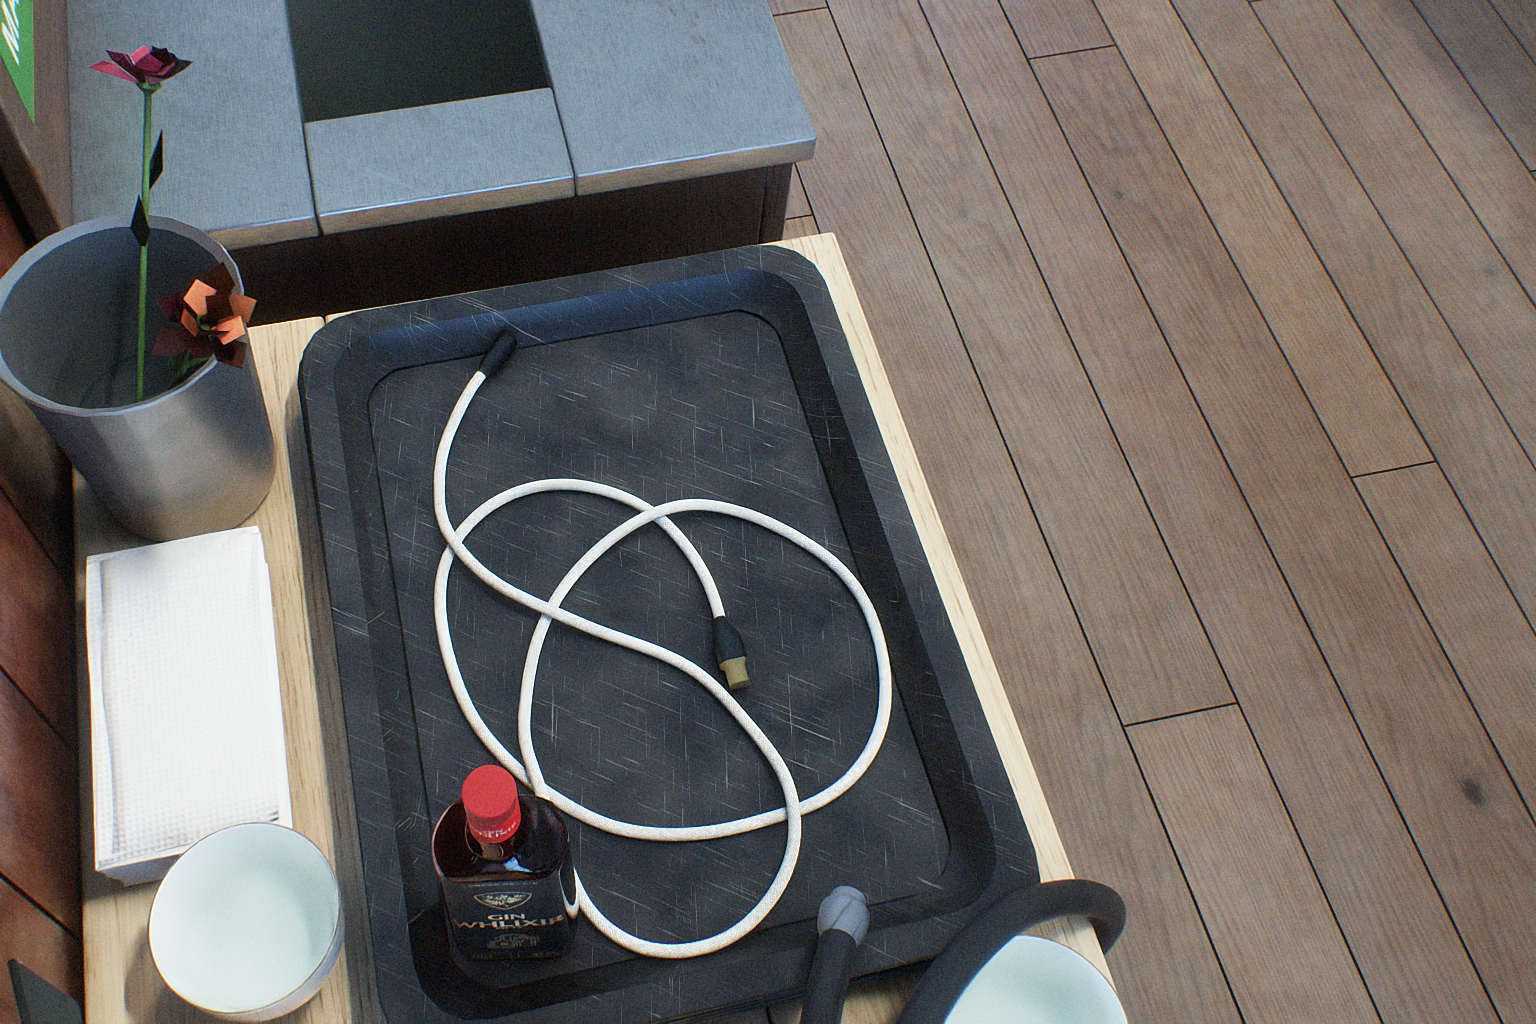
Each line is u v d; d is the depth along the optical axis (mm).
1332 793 1699
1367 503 1898
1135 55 2313
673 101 952
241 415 775
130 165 918
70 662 806
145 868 717
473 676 772
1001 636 1796
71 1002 561
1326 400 1981
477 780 560
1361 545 1867
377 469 836
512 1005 678
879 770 748
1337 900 1636
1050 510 1888
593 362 877
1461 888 1643
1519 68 2308
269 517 847
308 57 1179
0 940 627
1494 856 1662
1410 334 2038
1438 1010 1576
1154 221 2139
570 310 881
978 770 729
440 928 703
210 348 633
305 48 1171
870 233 2123
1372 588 1836
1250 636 1800
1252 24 2351
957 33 2335
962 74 2289
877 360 909
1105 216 2143
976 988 695
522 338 881
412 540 813
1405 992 1585
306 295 972
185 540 790
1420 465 1929
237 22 984
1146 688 1763
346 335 862
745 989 674
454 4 1166
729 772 746
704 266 891
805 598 797
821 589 800
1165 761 1716
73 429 722
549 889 610
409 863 709
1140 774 1708
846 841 729
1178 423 1959
